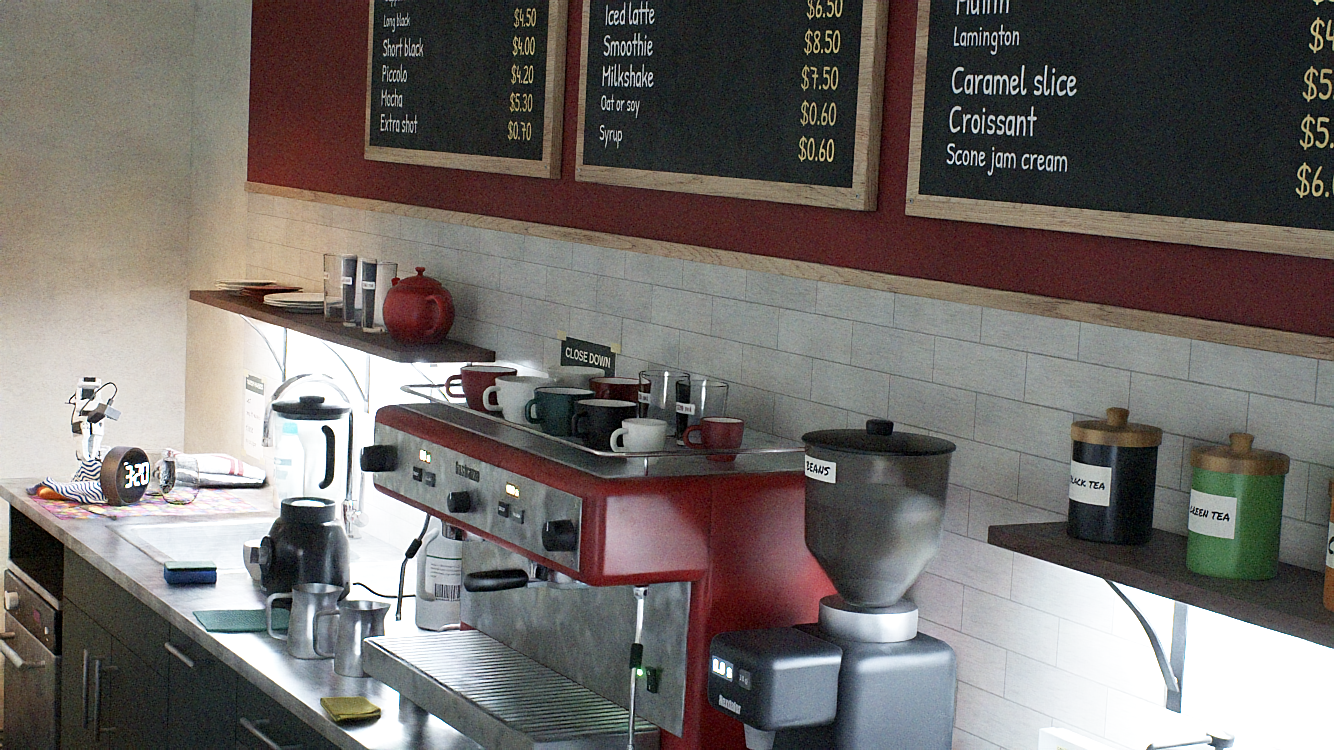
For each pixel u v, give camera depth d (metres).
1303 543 2.447
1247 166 2.475
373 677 3.628
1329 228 2.370
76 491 5.031
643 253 3.734
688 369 3.624
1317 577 2.389
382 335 4.453
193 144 5.946
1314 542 2.433
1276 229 2.438
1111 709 2.728
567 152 3.986
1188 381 2.602
